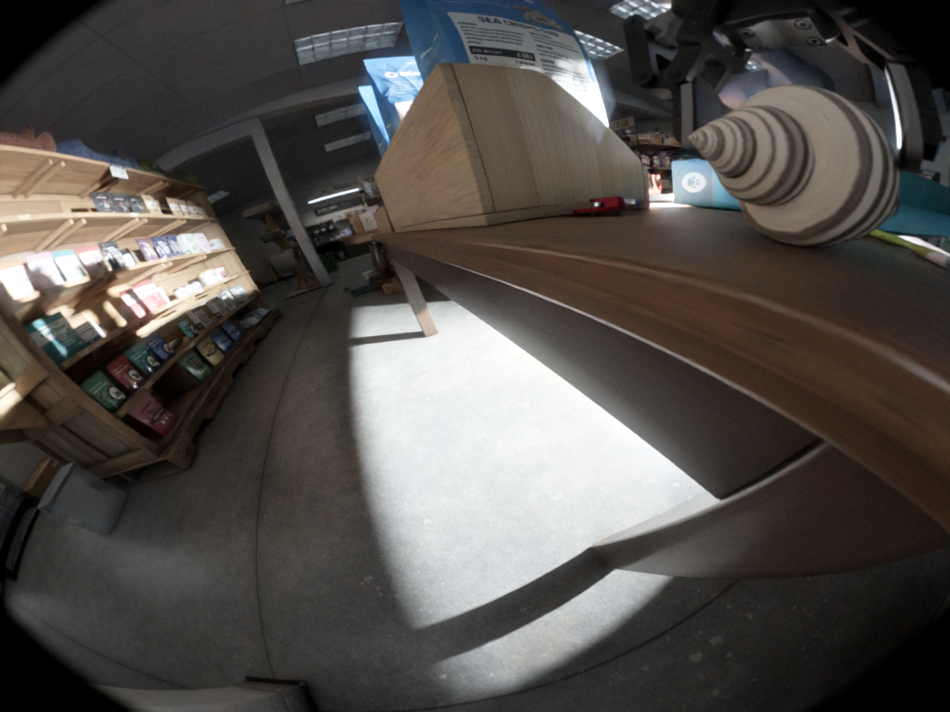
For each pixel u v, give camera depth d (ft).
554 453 2.215
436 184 0.812
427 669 0.589
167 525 1.550
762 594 0.543
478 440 2.531
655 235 0.281
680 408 0.367
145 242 3.093
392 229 2.671
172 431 2.632
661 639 0.551
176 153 5.221
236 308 6.147
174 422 2.838
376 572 1.359
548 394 2.935
